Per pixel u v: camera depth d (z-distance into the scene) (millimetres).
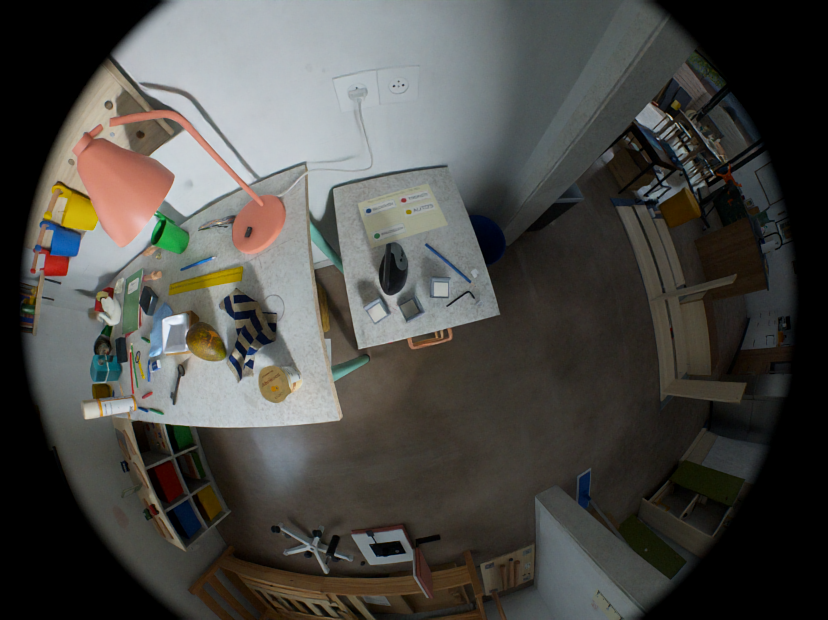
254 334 359
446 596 724
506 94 345
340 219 548
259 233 391
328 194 607
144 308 351
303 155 430
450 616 573
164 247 338
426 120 416
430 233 543
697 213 873
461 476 946
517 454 964
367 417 1000
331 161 481
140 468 404
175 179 297
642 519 697
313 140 397
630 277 1146
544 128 451
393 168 570
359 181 590
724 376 894
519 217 812
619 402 999
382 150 490
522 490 920
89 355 391
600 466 922
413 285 520
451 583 602
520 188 703
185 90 141
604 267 1151
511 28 177
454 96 353
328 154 454
